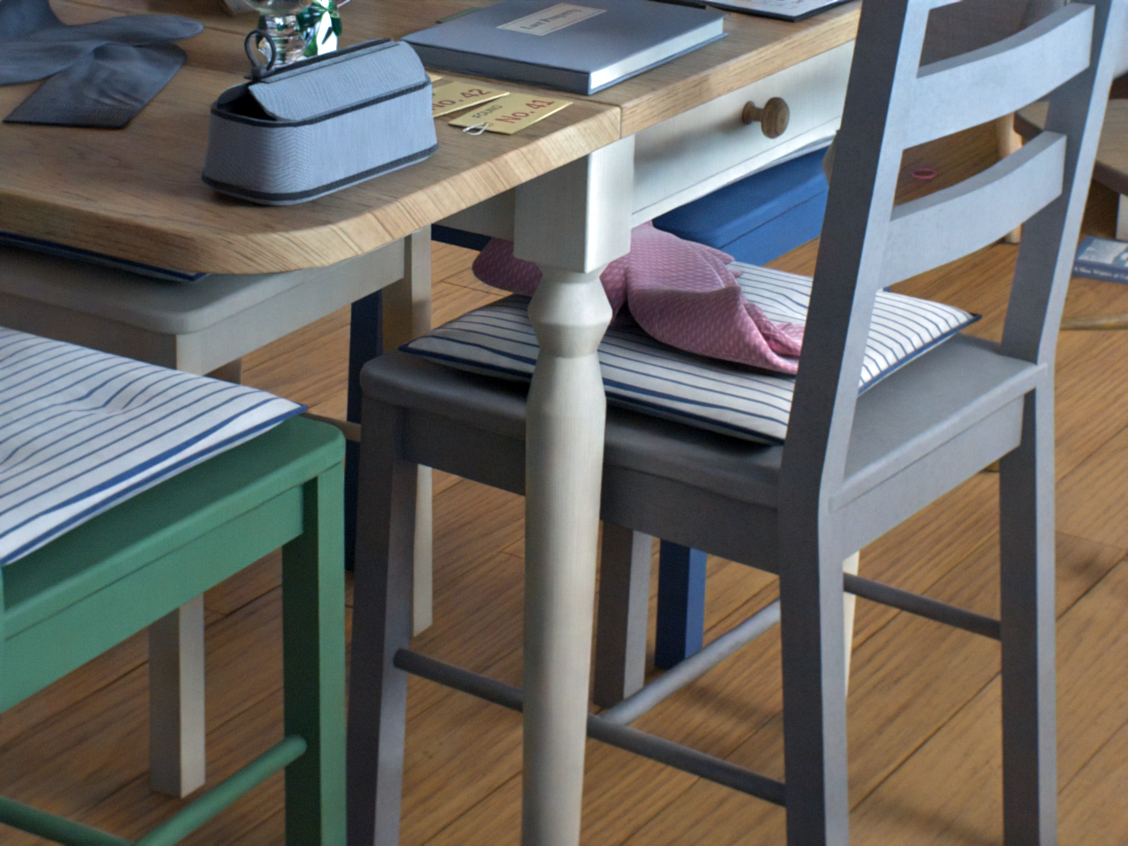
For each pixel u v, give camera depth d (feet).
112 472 6.458
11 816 6.791
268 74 5.623
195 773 8.238
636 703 7.393
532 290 7.512
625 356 7.233
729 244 8.893
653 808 8.217
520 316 7.491
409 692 8.864
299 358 11.699
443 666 7.558
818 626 6.768
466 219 6.904
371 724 7.668
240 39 6.906
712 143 7.235
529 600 7.009
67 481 6.376
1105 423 11.255
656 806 8.228
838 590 6.819
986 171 7.071
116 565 6.273
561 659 7.011
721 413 6.968
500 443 7.263
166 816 8.104
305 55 6.509
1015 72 6.858
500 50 6.635
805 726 6.853
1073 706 8.921
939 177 14.510
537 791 7.131
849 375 6.625
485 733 8.621
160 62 6.643
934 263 6.831
